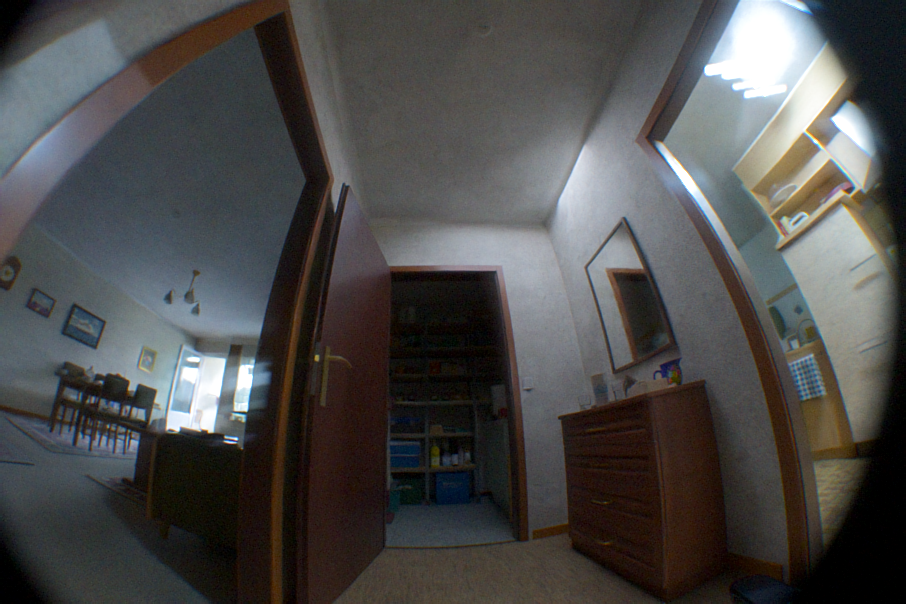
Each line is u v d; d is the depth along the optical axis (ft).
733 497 1.762
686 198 2.924
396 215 8.235
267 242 9.131
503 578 3.023
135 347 12.705
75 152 0.659
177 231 8.166
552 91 4.663
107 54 0.668
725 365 2.346
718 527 1.698
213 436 7.170
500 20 3.532
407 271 7.530
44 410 6.138
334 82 4.544
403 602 2.531
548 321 6.807
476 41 3.935
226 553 3.065
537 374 6.176
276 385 3.002
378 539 4.209
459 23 3.651
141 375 12.947
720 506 1.822
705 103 3.890
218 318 15.274
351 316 4.582
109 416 6.682
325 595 2.267
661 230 3.591
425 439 9.327
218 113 4.805
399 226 8.344
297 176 6.760
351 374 4.316
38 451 3.257
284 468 2.828
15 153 0.399
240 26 1.603
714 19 1.571
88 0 0.266
